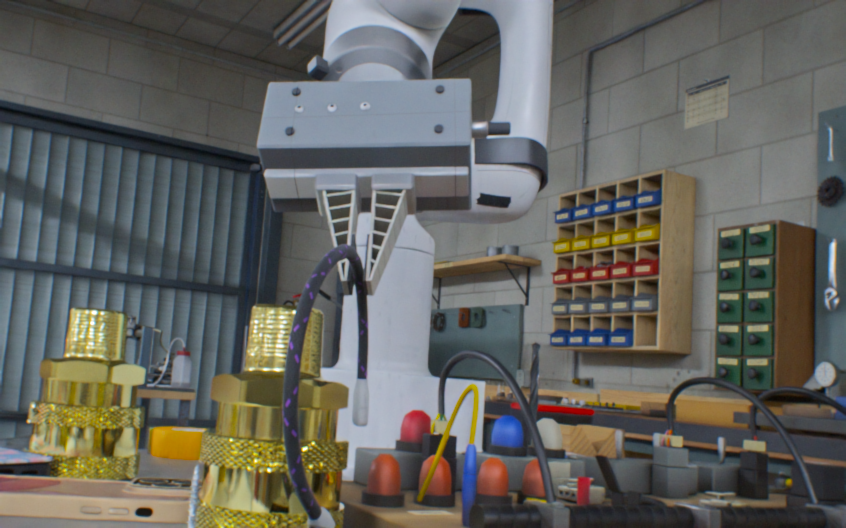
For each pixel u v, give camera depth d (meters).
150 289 4.959
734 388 0.621
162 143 5.057
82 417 0.604
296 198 0.546
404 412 0.688
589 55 3.904
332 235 0.495
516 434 0.627
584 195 3.636
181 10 4.700
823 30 2.881
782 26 3.027
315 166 0.524
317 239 5.456
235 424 0.439
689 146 3.336
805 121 2.899
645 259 3.279
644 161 3.540
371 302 0.718
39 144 4.715
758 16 3.124
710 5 3.331
